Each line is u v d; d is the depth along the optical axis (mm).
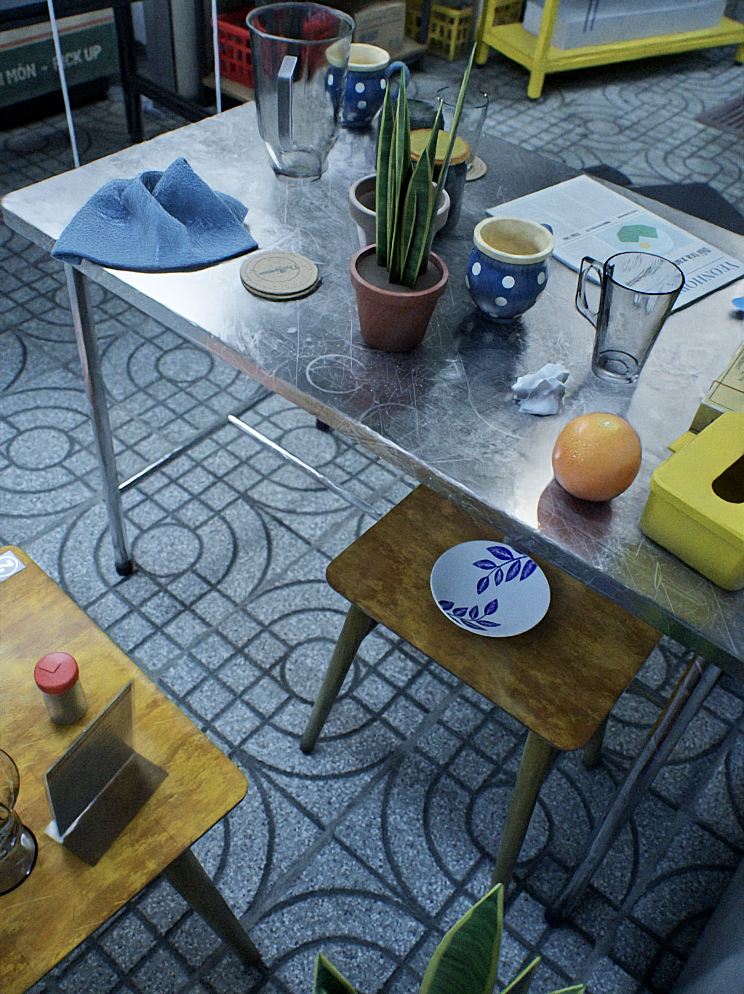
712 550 734
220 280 1019
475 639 1072
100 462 1425
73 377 2013
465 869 1305
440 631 1077
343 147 1281
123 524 1544
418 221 851
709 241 1169
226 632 1564
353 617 1168
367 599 1102
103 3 1727
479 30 3371
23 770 843
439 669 1543
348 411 876
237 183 1182
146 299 993
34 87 2777
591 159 3007
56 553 1658
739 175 3009
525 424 882
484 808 1373
